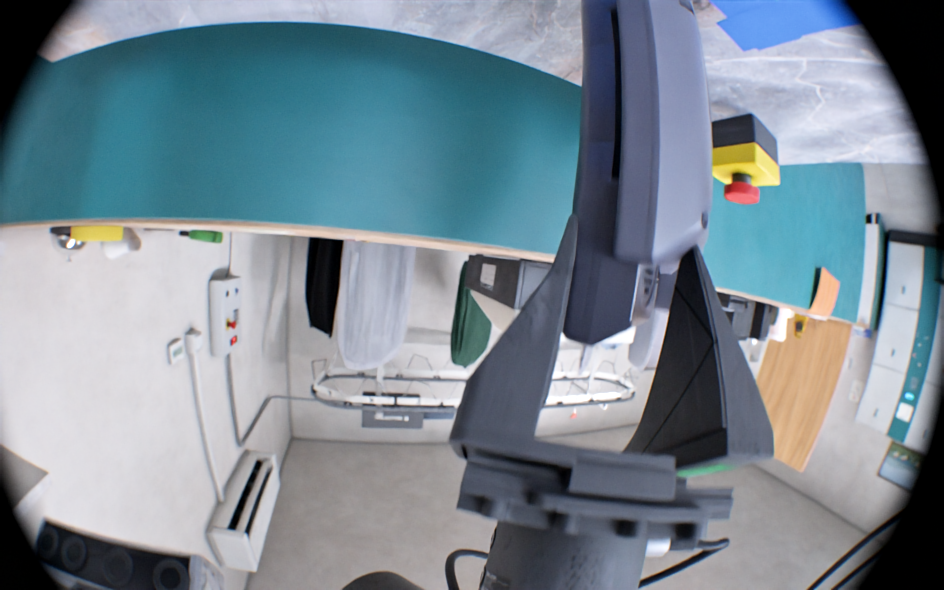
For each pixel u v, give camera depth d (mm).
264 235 1844
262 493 1441
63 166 193
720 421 71
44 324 313
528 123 339
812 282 616
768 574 1168
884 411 1085
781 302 558
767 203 487
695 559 90
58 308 357
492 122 330
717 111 225
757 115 199
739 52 135
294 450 2631
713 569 1418
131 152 229
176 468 829
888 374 1114
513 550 85
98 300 500
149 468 664
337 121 291
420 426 2330
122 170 230
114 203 234
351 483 2370
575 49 207
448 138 322
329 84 280
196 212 269
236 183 276
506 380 82
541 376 82
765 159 212
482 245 366
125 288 614
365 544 1766
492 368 84
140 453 633
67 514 271
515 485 74
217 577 73
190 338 987
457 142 325
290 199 294
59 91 158
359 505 2135
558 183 361
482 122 327
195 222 282
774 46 109
